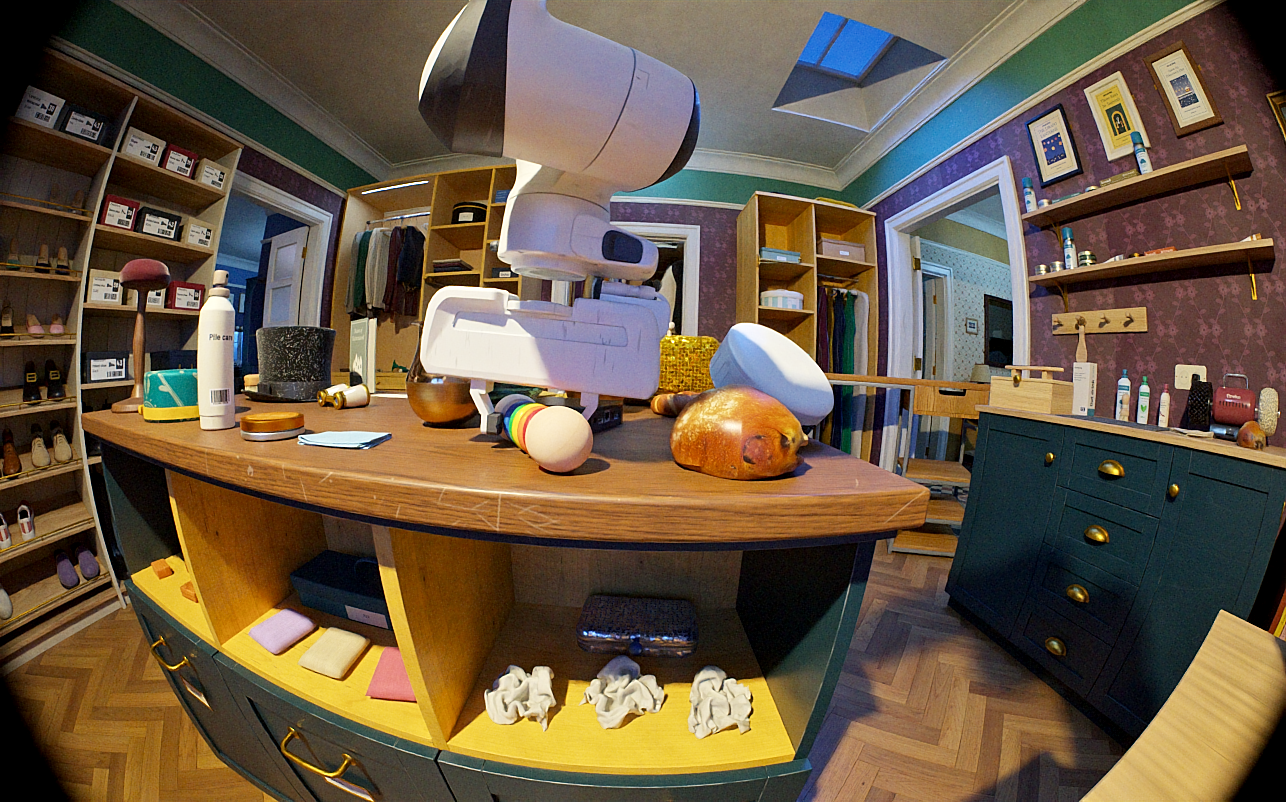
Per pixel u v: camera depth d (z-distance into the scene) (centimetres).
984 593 108.0
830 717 84.9
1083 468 73.3
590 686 38.3
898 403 244.9
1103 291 84.9
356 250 248.2
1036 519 89.9
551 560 57.7
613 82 17.5
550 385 30.8
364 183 261.5
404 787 27.2
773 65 176.5
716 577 58.8
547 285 309.2
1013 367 114.0
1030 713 58.8
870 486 24.3
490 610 46.5
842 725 80.7
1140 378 70.0
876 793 54.4
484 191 281.0
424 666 27.6
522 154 20.3
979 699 74.1
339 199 234.5
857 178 278.2
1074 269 90.5
